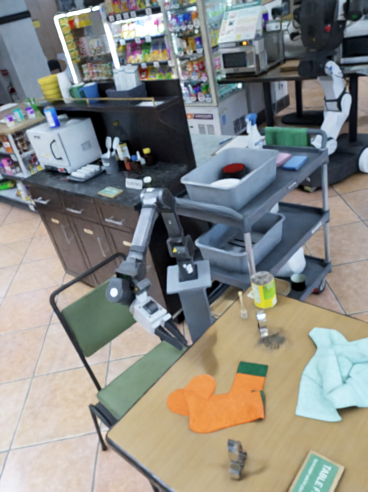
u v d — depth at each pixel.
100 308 1.668
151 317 1.263
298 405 1.141
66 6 10.240
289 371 1.241
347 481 0.967
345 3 3.068
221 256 2.044
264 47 4.235
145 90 2.270
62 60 6.238
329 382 1.139
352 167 3.621
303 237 2.144
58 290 1.570
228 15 4.356
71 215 2.651
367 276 2.597
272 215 2.195
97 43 5.773
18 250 3.910
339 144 3.824
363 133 4.320
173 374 1.324
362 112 4.892
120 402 1.606
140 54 5.367
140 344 2.531
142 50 5.340
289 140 2.286
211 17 4.427
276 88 5.453
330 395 1.105
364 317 2.331
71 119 2.751
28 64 8.356
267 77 4.198
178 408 1.214
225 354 1.346
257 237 2.275
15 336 2.861
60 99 2.580
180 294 1.722
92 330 1.659
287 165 2.093
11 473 2.015
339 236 3.002
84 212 2.527
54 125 2.616
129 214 2.214
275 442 1.074
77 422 2.166
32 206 4.360
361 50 3.995
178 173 2.328
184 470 1.065
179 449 1.114
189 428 1.157
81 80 6.339
